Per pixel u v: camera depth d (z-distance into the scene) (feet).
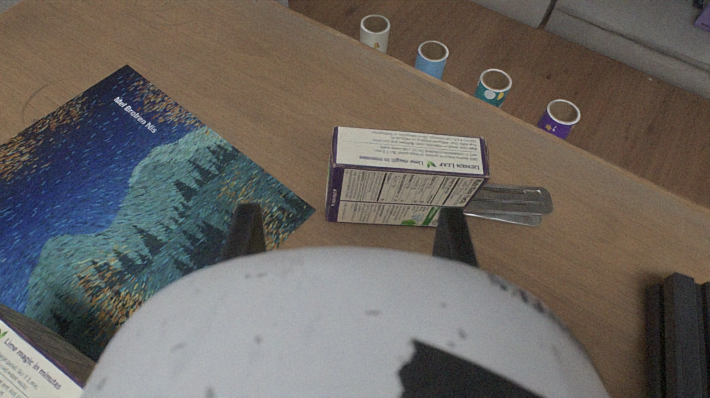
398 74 1.255
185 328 0.174
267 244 0.985
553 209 1.053
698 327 0.838
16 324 0.666
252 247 0.280
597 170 1.113
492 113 1.195
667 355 0.823
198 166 1.081
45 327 0.836
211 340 0.165
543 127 1.952
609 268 0.983
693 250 1.011
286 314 0.167
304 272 0.186
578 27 5.566
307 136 1.138
